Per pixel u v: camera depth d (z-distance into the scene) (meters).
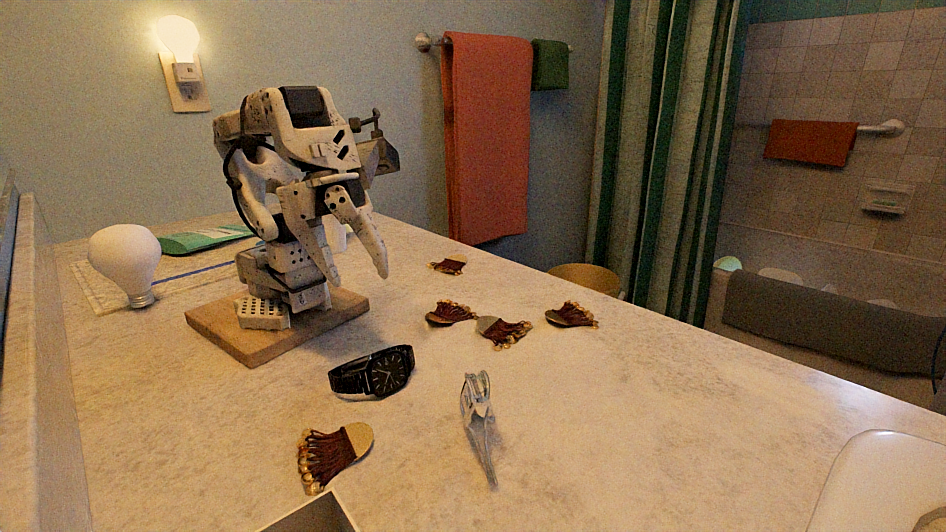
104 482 0.327
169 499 0.313
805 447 0.348
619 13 1.715
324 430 0.373
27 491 0.203
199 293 0.623
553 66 1.524
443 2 1.274
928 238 1.893
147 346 0.498
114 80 0.832
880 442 0.336
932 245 1.890
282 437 0.366
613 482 0.320
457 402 0.403
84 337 0.518
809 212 2.176
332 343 0.498
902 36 1.790
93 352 0.488
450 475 0.328
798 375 0.432
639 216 1.853
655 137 1.683
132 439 0.366
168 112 0.901
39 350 0.328
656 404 0.396
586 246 2.091
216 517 0.299
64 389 0.372
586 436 0.362
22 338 0.327
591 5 1.731
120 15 0.815
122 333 0.525
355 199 0.384
